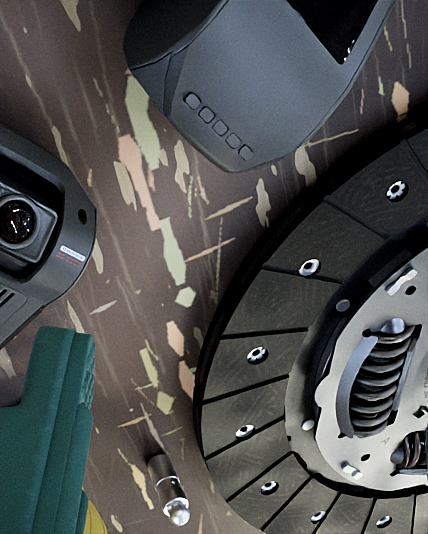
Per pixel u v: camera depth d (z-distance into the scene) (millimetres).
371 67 342
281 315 380
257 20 274
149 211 345
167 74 273
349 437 430
